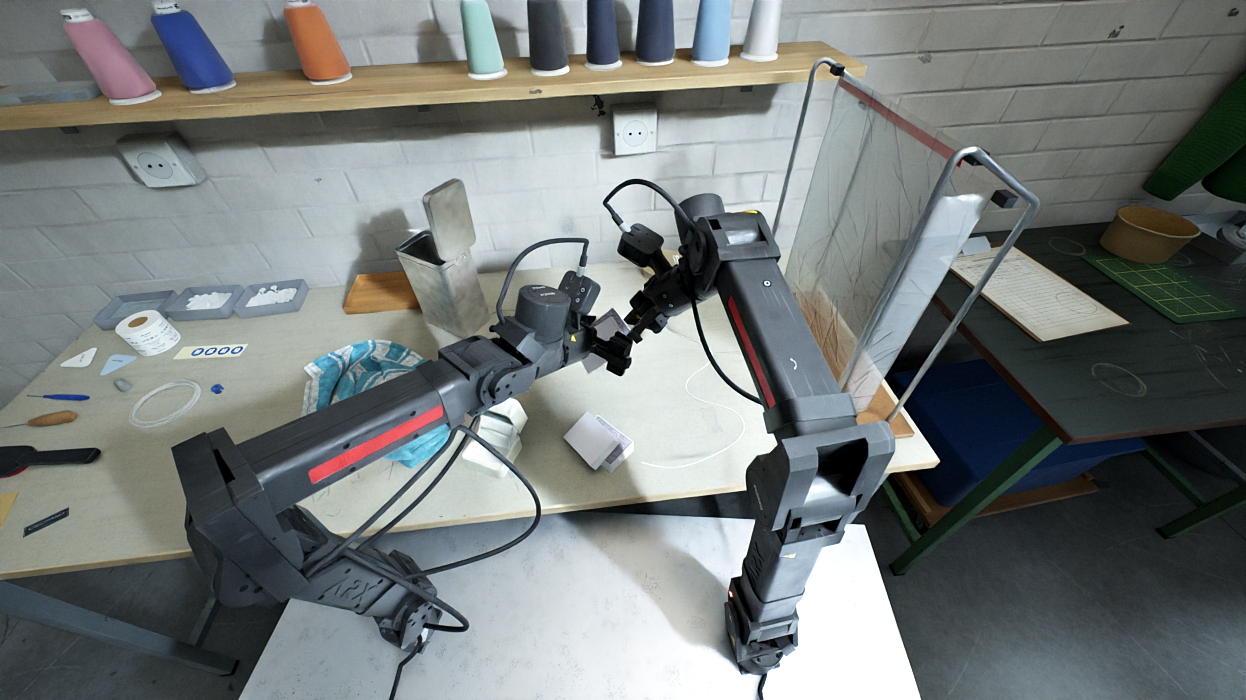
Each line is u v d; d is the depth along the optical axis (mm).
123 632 936
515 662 620
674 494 686
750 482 414
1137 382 835
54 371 888
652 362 870
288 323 973
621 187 523
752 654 561
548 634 642
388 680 609
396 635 587
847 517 389
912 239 486
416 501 520
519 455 733
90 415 810
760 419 772
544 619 655
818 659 614
